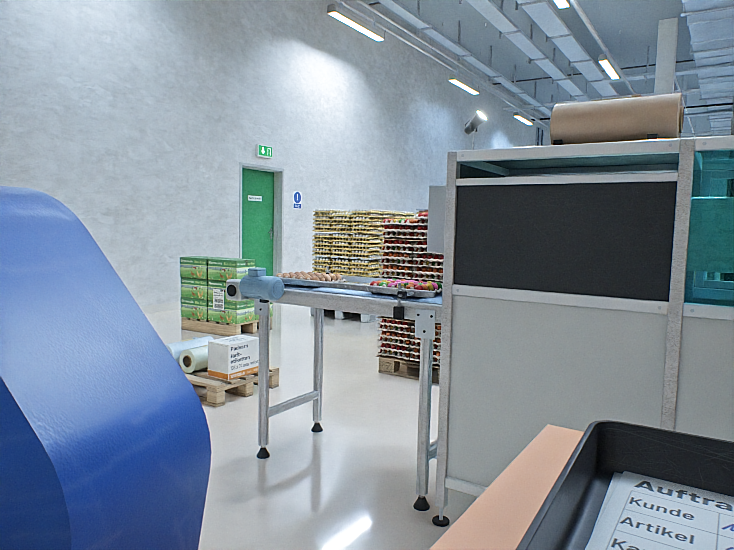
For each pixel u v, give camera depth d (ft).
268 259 30.609
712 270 5.698
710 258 5.701
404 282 8.604
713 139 5.495
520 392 6.747
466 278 7.028
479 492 7.046
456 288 7.052
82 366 0.172
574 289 6.334
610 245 6.104
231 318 19.138
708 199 5.681
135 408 0.178
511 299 6.679
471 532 1.434
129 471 0.166
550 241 6.446
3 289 0.167
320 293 8.497
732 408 5.591
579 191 6.244
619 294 6.084
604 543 1.356
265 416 9.313
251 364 12.769
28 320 0.167
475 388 7.057
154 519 0.178
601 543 1.355
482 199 6.856
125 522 0.164
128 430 0.171
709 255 5.704
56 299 0.181
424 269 13.932
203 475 0.201
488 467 7.025
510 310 6.755
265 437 9.347
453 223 7.023
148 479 0.173
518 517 1.514
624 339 6.090
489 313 6.900
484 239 6.872
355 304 8.156
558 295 6.382
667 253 5.814
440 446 7.303
